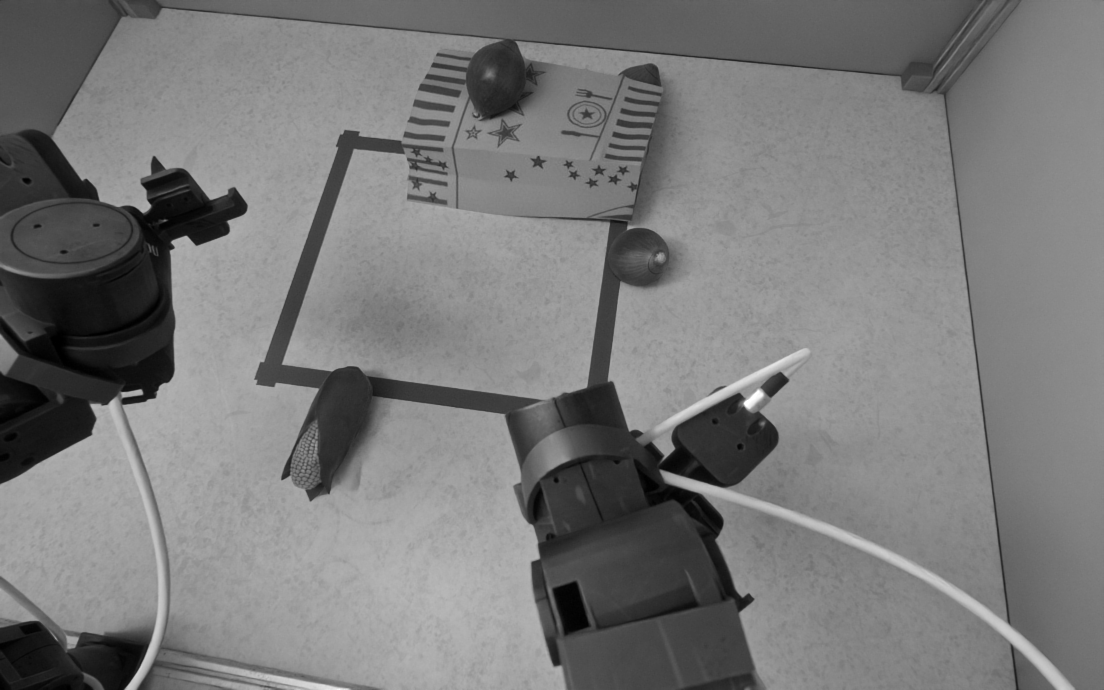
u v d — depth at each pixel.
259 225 0.771
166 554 0.337
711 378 0.677
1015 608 0.571
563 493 0.267
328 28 0.902
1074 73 0.587
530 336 0.702
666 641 0.192
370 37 0.892
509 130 0.700
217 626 0.593
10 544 0.628
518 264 0.739
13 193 0.310
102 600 0.605
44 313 0.281
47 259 0.271
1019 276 0.626
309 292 0.732
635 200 0.732
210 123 0.838
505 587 0.600
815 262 0.730
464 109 0.718
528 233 0.756
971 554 0.600
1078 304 0.544
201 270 0.748
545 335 0.702
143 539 0.627
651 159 0.794
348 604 0.598
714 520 0.386
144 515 0.636
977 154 0.729
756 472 0.636
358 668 0.576
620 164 0.653
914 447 0.642
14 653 0.452
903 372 0.674
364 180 0.794
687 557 0.209
